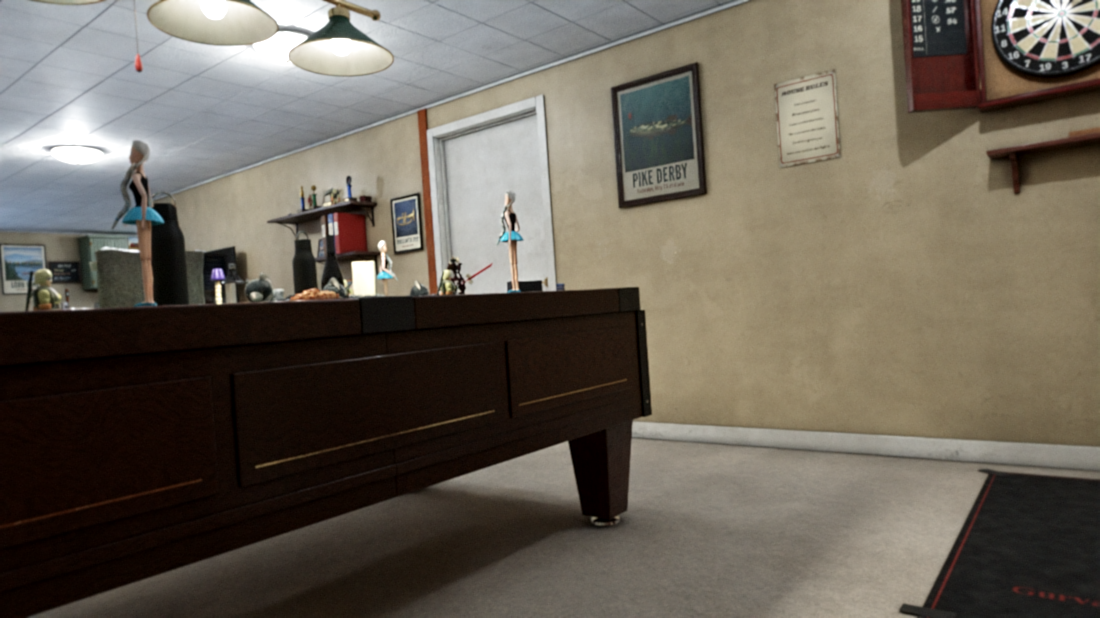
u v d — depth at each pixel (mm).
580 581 1927
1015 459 2803
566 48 3913
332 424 1431
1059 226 2690
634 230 3849
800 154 3275
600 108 3946
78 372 1084
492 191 4587
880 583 1782
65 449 1059
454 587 1945
